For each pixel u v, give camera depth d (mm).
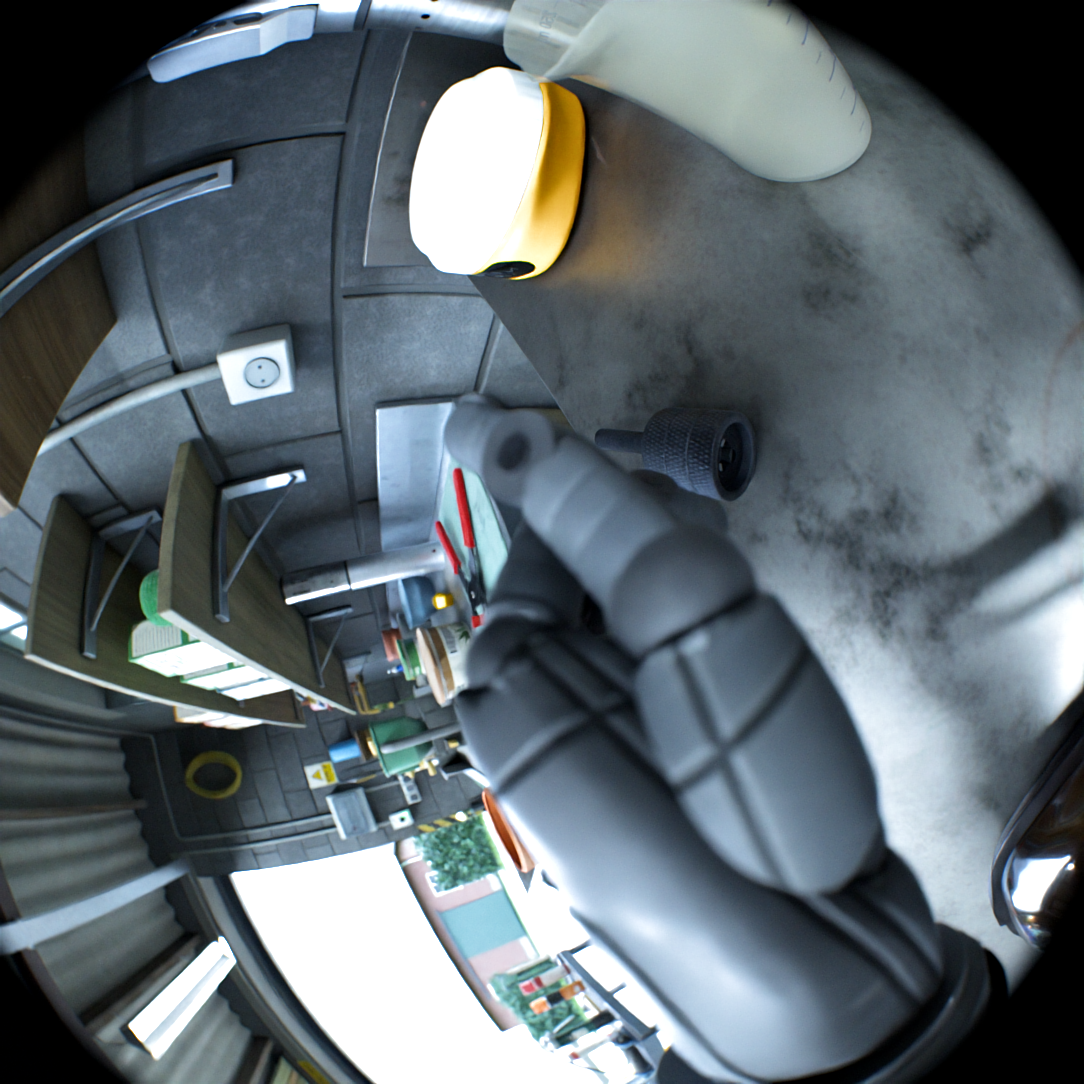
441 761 1296
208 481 386
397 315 331
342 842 1785
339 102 80
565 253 154
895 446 61
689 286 103
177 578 274
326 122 95
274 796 1763
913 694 65
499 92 56
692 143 60
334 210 186
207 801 1553
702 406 121
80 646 249
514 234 127
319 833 1746
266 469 450
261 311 246
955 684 50
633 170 90
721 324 99
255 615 525
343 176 157
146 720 1258
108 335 142
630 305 133
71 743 884
